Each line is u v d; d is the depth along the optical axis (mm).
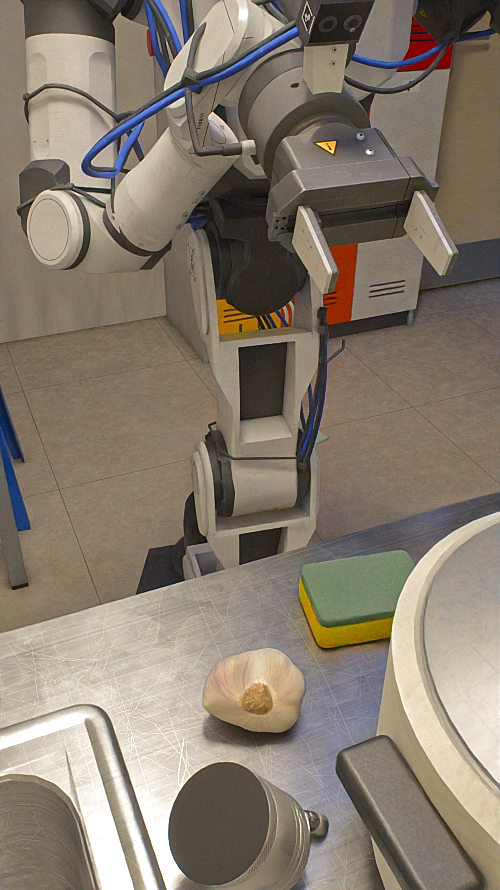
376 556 646
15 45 2481
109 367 2841
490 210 3348
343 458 2385
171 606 640
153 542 2059
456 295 3415
